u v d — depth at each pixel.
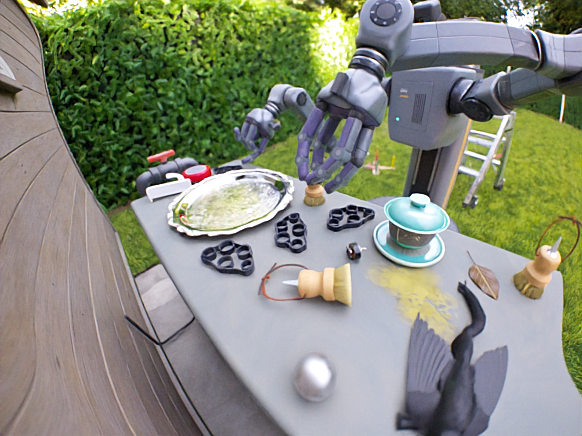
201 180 0.622
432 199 0.984
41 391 0.140
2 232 0.215
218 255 0.361
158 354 0.801
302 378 0.167
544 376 0.127
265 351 0.221
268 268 0.327
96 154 1.814
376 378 0.187
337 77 0.279
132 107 1.926
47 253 0.403
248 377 0.199
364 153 0.318
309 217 0.436
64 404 0.155
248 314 0.262
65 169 0.972
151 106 2.032
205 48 2.204
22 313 0.186
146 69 1.903
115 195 2.108
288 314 0.258
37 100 0.720
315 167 0.377
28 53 0.567
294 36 3.078
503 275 0.263
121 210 2.046
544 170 2.021
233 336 0.238
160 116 2.145
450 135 0.720
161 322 0.963
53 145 0.881
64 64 1.345
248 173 0.634
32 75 0.618
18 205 0.329
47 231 0.458
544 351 0.151
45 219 0.474
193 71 2.291
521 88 0.378
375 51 0.272
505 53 0.250
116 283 0.881
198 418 0.620
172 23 1.875
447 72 0.590
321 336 0.231
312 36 3.340
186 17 1.938
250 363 0.211
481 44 0.264
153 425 0.357
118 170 2.040
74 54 1.358
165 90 2.091
